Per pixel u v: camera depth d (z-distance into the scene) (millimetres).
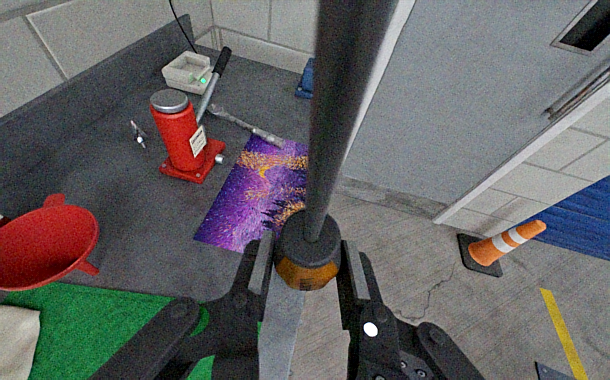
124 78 643
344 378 1095
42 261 326
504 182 1337
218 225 481
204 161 548
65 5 484
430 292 1415
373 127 1247
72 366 322
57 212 333
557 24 792
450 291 1441
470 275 1530
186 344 76
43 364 318
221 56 563
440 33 879
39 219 325
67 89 512
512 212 1502
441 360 74
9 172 454
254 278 93
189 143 472
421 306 1356
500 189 1382
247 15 970
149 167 539
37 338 331
